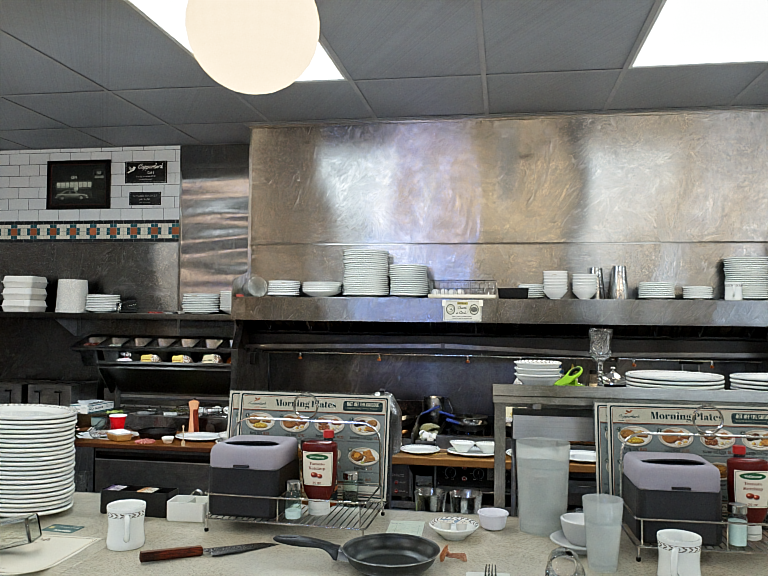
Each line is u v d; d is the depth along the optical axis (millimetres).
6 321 5071
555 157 4051
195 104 3925
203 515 1811
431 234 4153
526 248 4063
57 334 5003
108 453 4044
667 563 1426
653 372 2124
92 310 4669
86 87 3645
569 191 4033
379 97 3761
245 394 1996
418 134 4183
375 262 3956
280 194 4309
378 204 4207
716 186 3905
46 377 5007
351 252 3979
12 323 5063
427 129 4174
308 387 4697
